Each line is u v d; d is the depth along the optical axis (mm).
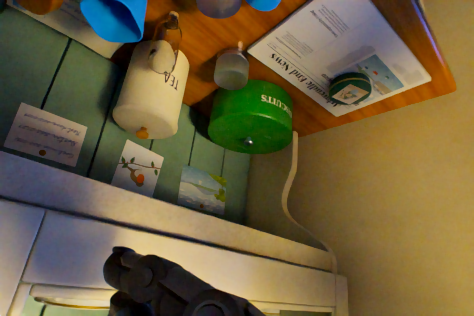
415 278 499
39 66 469
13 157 227
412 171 562
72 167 473
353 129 688
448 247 481
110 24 377
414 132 585
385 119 639
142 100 446
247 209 738
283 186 680
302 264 469
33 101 453
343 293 501
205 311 96
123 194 283
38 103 457
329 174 692
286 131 566
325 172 702
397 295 509
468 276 451
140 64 475
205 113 699
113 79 556
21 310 199
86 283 228
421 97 548
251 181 764
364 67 487
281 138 594
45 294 210
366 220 592
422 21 403
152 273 114
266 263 379
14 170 226
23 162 231
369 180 617
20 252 202
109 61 558
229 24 447
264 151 663
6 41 444
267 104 539
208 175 674
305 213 702
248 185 767
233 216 705
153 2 427
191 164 647
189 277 112
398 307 502
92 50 539
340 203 646
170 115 468
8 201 220
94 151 536
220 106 566
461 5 607
